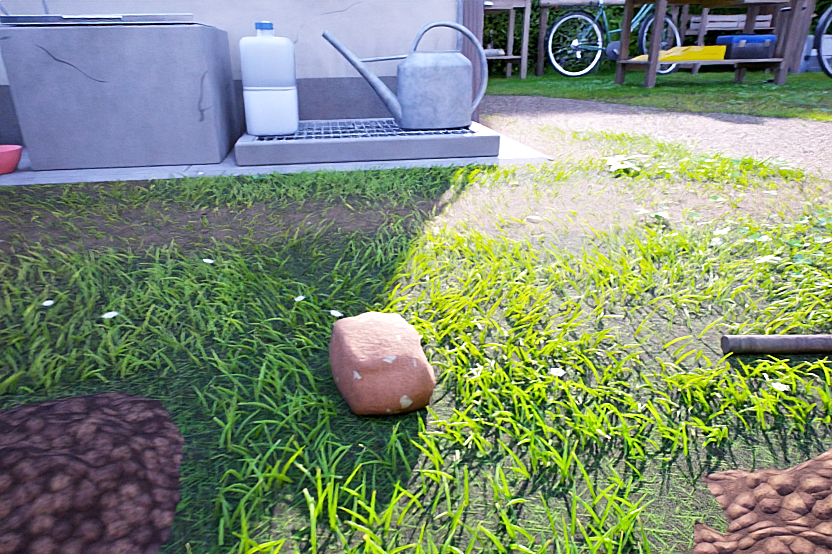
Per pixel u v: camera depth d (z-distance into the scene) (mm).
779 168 1593
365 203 1332
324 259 981
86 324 760
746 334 704
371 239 1080
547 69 7264
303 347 672
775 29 6460
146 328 746
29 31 1554
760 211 1218
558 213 1228
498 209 1265
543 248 977
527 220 1182
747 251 986
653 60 4411
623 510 442
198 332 728
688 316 734
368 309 762
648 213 1169
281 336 720
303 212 1267
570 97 3889
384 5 2101
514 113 3070
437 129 2057
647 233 1088
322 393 599
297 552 410
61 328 750
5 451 428
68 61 1595
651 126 2502
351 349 565
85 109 1648
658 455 501
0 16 1535
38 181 1597
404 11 2118
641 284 858
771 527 392
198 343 688
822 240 1035
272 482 477
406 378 543
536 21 6744
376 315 621
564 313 769
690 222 1151
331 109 2217
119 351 678
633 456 489
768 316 698
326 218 1219
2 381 631
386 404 542
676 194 1367
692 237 1062
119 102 1653
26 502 403
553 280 878
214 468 494
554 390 598
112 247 1010
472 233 1076
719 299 803
